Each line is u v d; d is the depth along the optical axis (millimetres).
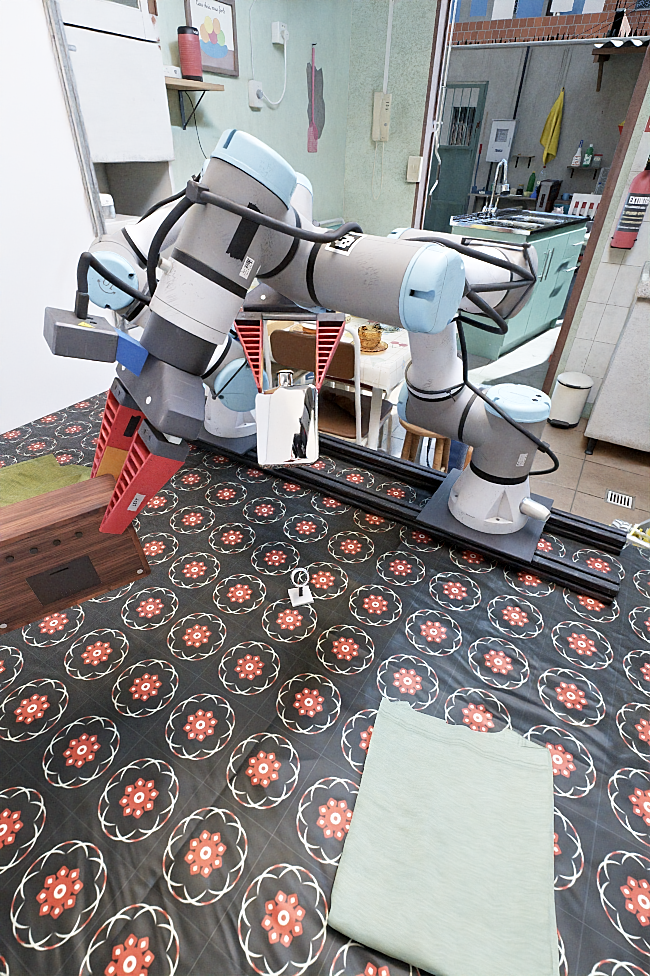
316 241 364
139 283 697
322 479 879
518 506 744
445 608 682
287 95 2358
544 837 444
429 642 635
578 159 6023
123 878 426
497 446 698
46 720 538
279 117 2357
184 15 1775
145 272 715
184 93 1874
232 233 348
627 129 2386
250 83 2114
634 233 2352
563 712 561
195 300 361
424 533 811
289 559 753
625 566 760
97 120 1308
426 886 412
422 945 381
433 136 2749
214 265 354
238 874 430
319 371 660
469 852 439
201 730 533
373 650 623
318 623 655
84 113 1274
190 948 390
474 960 379
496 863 433
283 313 681
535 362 3730
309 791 486
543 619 671
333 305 411
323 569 738
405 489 913
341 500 872
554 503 2264
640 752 527
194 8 1788
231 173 336
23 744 516
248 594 694
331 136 2760
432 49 2478
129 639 627
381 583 717
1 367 995
